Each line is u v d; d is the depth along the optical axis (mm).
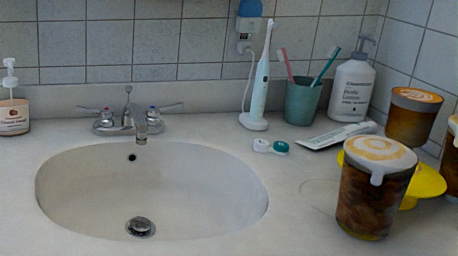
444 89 821
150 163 911
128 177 915
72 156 872
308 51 995
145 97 991
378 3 967
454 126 668
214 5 941
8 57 947
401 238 616
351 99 947
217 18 952
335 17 971
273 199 704
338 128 941
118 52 962
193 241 612
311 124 960
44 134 918
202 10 943
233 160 841
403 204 671
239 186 828
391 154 565
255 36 968
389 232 628
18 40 935
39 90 965
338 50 912
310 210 676
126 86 919
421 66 870
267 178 760
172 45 966
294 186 737
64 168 867
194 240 614
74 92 973
